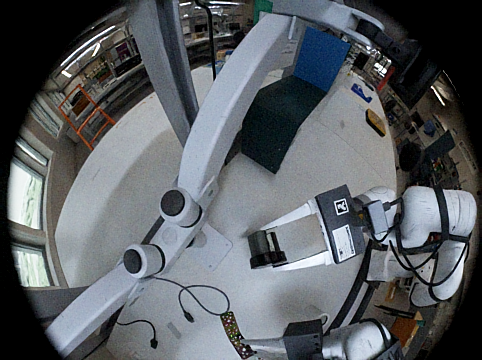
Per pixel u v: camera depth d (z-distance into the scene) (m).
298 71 0.325
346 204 0.203
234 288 0.367
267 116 0.280
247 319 0.337
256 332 0.322
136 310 0.303
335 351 0.100
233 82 0.114
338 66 0.217
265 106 0.262
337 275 0.384
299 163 0.498
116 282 0.116
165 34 0.059
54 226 0.397
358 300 0.350
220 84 0.118
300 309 0.350
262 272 0.385
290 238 0.417
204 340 0.301
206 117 0.135
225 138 0.158
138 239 0.385
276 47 0.095
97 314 0.063
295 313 0.345
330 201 0.214
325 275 0.385
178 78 0.145
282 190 0.461
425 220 0.084
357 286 0.343
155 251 0.181
